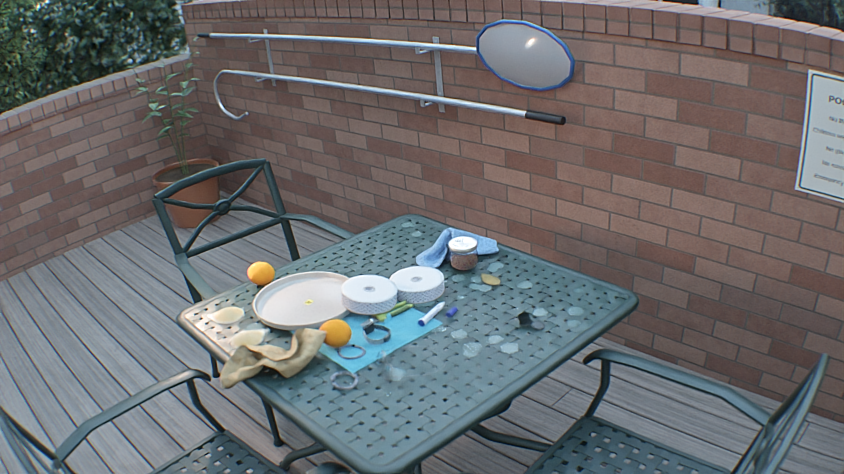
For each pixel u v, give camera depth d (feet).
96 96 11.844
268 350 4.934
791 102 5.619
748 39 5.610
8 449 6.904
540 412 7.502
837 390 6.448
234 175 13.948
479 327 5.328
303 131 11.393
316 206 12.184
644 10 6.236
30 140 11.081
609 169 7.507
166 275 11.190
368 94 9.786
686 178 6.853
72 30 30.779
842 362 6.289
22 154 11.037
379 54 9.230
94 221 12.717
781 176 6.044
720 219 6.771
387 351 5.095
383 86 9.482
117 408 4.818
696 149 6.612
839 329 6.191
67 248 12.405
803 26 5.466
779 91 5.659
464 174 9.179
